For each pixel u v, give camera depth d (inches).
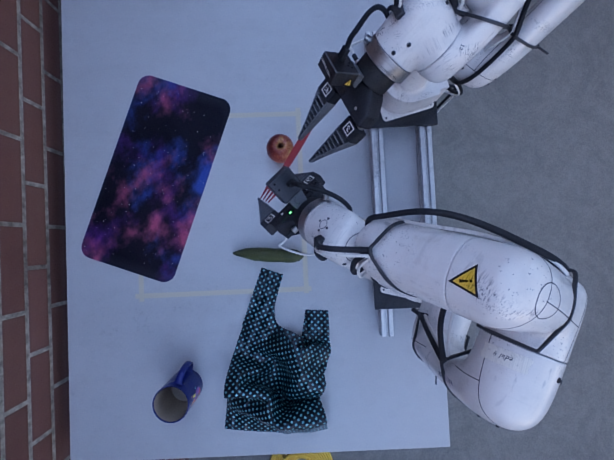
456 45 17.00
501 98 68.55
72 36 33.70
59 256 34.42
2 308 27.68
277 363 32.20
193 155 33.12
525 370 12.26
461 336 20.20
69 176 33.20
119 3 33.79
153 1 33.77
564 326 11.62
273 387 32.18
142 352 32.55
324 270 32.73
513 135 68.26
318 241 16.69
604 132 68.18
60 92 35.93
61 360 33.87
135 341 32.59
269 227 23.22
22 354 29.35
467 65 21.31
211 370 32.45
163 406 29.87
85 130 33.35
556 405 66.32
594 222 67.55
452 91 29.76
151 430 32.28
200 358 32.50
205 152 33.12
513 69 68.74
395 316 32.53
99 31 33.70
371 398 32.27
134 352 32.55
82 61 33.60
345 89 20.58
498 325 11.10
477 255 11.45
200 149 33.13
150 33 33.66
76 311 32.73
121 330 32.64
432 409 32.20
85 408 32.39
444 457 66.09
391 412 32.21
